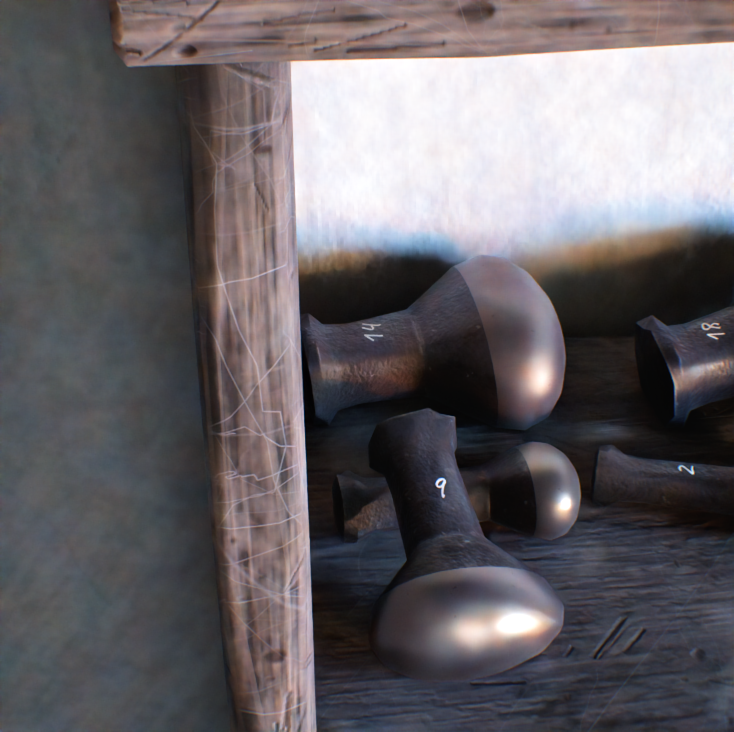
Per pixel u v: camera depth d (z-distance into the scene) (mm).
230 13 326
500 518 587
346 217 670
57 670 797
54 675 799
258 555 424
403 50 336
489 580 521
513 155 662
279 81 353
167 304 684
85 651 792
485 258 657
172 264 673
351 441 639
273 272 379
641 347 651
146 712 821
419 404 660
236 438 402
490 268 646
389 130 649
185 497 744
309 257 679
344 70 632
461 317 630
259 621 438
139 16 324
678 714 530
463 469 596
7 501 734
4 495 731
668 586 580
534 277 697
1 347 686
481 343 621
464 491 556
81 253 665
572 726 524
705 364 636
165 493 741
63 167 642
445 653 514
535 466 581
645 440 648
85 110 629
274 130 358
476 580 520
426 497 549
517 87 645
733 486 596
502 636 517
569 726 524
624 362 690
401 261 685
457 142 656
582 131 659
